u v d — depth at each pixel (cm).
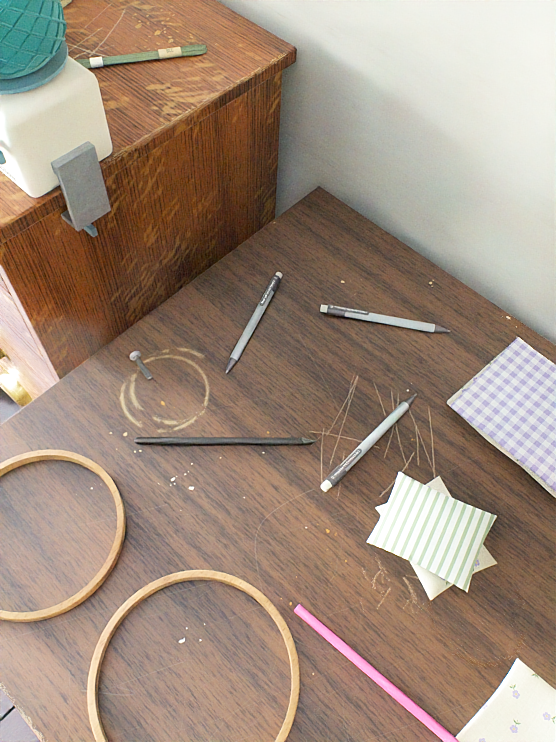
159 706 49.4
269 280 71.7
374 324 69.0
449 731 49.2
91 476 58.9
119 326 79.0
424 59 60.9
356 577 55.0
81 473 59.0
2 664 50.5
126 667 50.7
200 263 83.9
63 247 63.1
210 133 69.1
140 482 58.8
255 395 63.9
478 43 56.0
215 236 82.6
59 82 50.4
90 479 58.8
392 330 68.7
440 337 68.4
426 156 68.1
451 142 64.7
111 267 70.6
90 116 53.3
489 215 67.1
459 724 49.4
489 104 59.0
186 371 65.1
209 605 53.4
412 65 62.2
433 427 62.7
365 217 77.3
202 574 53.6
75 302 69.7
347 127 73.7
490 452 61.6
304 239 75.0
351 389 64.7
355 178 78.1
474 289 75.6
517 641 52.7
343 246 74.7
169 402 63.2
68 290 67.6
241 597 53.8
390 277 72.5
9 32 44.5
